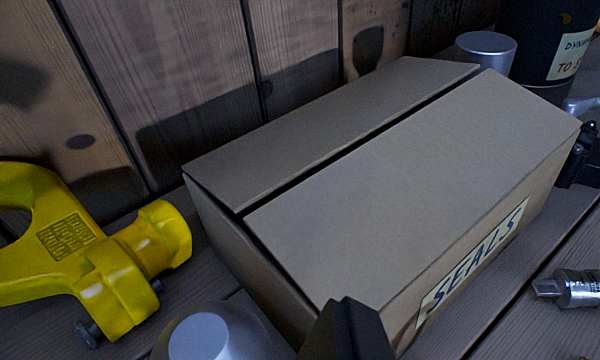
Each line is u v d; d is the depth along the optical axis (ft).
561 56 1.376
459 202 0.767
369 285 0.641
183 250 1.018
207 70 1.320
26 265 0.869
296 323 0.751
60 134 1.110
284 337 0.926
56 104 1.065
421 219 0.733
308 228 0.702
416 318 0.803
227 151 0.942
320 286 0.633
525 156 0.864
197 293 1.051
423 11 1.948
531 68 1.427
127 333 0.977
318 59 1.630
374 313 0.177
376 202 0.751
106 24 1.051
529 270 1.042
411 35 1.981
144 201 1.411
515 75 1.475
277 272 0.701
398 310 0.684
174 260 1.022
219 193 0.782
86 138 1.164
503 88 1.022
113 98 1.160
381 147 0.847
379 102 1.009
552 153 0.903
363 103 1.025
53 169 1.145
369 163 0.814
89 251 0.903
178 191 1.367
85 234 0.943
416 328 0.837
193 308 0.597
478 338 0.928
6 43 0.929
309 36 1.535
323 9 1.514
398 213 0.738
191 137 1.411
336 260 0.665
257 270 0.793
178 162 1.428
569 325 0.923
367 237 0.699
